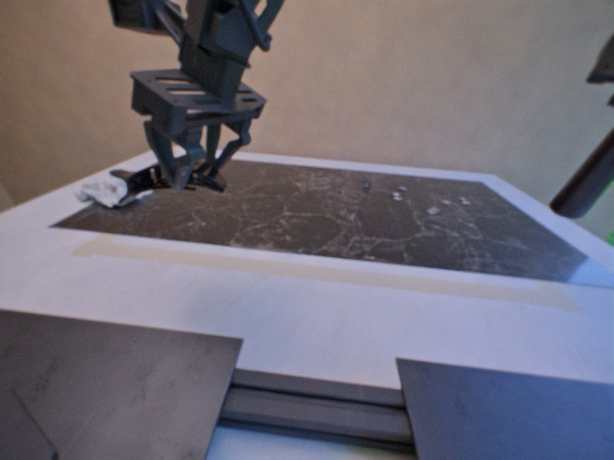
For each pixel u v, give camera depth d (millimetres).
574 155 989
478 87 898
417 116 966
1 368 237
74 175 1244
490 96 909
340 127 1012
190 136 211
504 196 823
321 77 926
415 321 371
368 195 752
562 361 331
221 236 521
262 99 290
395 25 828
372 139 1025
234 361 257
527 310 403
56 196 627
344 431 224
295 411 228
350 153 1064
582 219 1126
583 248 577
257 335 335
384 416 229
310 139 1048
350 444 239
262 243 509
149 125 217
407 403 234
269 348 320
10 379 230
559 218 706
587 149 973
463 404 236
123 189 610
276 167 917
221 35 179
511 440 214
